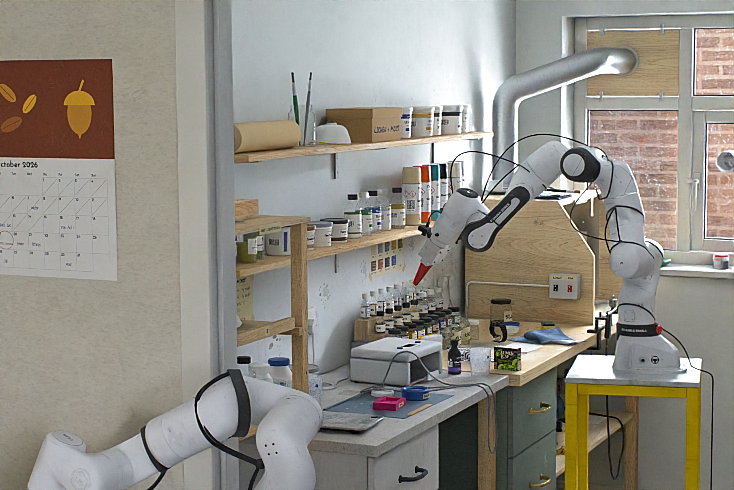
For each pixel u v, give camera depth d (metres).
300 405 2.524
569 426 4.523
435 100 5.618
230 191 2.901
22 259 3.012
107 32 2.882
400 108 4.880
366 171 5.085
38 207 2.982
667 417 6.298
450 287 5.743
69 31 2.917
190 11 2.787
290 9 4.545
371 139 4.684
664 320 6.263
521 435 4.859
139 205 2.890
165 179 2.861
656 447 6.330
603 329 5.604
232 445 2.920
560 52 6.335
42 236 2.985
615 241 4.532
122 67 2.876
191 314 2.850
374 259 5.169
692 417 4.436
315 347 4.784
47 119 2.953
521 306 5.804
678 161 6.346
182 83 2.809
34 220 2.990
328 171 4.822
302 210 4.667
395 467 3.973
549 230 5.729
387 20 5.195
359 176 5.036
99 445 2.982
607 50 6.047
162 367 2.904
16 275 3.025
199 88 2.795
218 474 2.900
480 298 5.870
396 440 3.946
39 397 3.031
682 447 6.284
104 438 2.976
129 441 2.663
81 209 2.941
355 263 5.033
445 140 5.179
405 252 5.414
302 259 3.796
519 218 5.773
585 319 5.705
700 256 6.347
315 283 4.767
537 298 5.775
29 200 2.990
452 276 5.757
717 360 6.189
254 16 4.346
